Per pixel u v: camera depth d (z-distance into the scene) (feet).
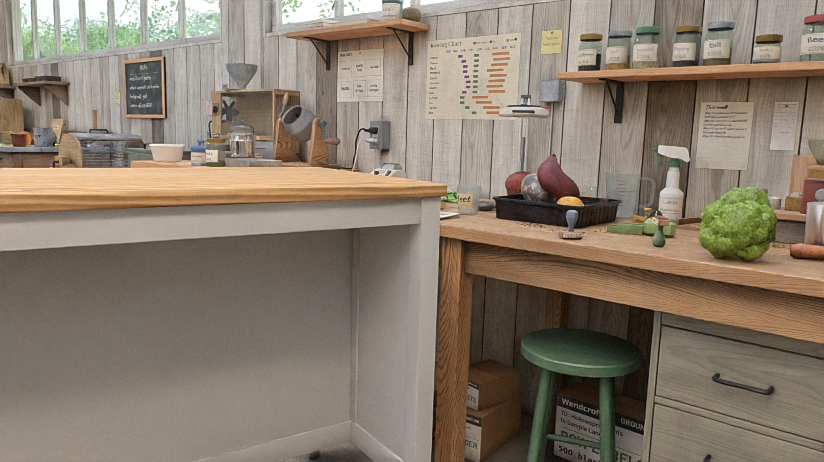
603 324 6.906
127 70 13.264
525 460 6.544
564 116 6.981
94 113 13.686
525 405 7.655
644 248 4.441
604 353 5.298
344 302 5.391
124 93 13.519
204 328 4.730
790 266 3.942
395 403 4.974
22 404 4.113
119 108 13.728
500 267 5.128
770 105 5.677
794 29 5.505
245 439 5.044
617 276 4.493
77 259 4.180
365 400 5.371
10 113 16.383
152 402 4.587
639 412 6.163
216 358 4.815
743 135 5.837
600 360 5.126
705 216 4.127
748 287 3.946
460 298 5.371
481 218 5.822
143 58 12.860
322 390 5.387
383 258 4.997
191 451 4.804
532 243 4.770
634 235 5.052
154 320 4.515
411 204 4.443
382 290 5.037
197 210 3.605
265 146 9.497
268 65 10.264
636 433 6.041
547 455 6.662
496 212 5.837
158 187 3.595
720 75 5.610
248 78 10.003
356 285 5.354
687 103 6.134
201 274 4.662
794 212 4.858
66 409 4.267
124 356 4.433
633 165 6.532
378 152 8.854
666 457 4.582
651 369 4.595
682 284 4.205
